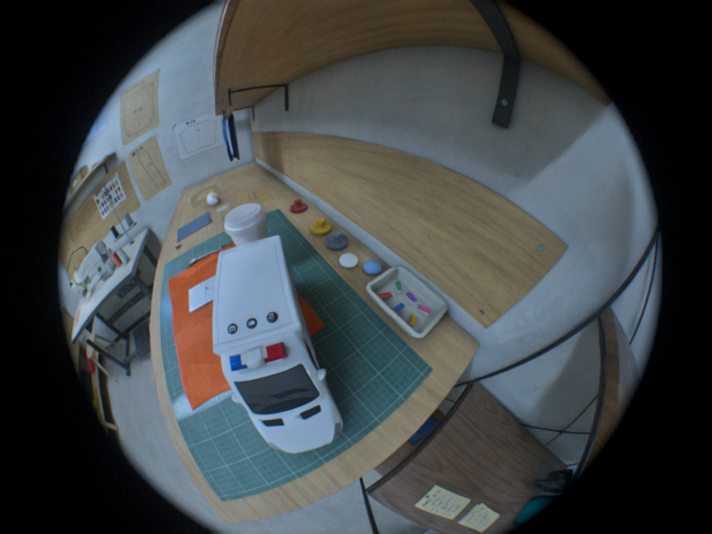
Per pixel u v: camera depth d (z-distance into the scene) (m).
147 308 0.845
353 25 0.070
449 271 0.276
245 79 0.202
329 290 0.337
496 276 0.208
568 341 0.124
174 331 0.220
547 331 0.157
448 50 0.088
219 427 0.138
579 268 0.101
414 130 0.205
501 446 0.167
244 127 0.817
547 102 0.053
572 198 0.087
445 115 0.159
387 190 0.303
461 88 0.120
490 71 0.078
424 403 0.208
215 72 0.106
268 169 0.857
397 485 0.148
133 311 0.704
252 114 0.724
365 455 0.153
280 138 0.549
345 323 0.293
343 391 0.216
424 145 0.208
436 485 0.136
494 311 0.230
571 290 0.116
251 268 0.193
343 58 0.180
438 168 0.209
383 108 0.216
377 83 0.191
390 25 0.065
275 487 0.095
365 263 0.384
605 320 0.054
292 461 0.133
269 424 0.122
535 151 0.101
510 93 0.078
